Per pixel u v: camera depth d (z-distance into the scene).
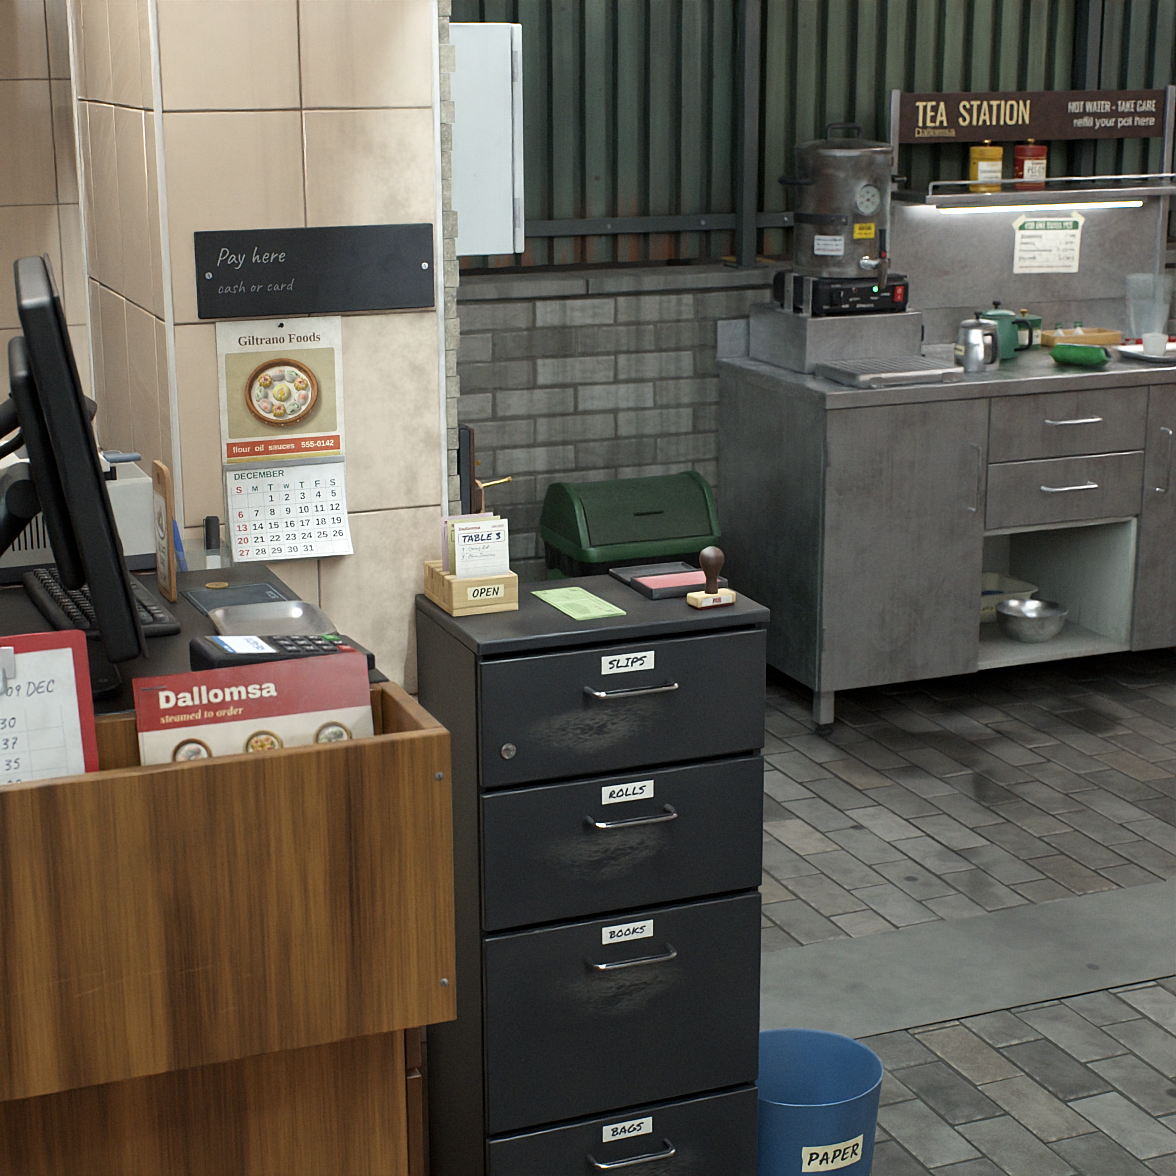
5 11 4.311
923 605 5.306
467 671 2.612
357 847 1.892
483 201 2.832
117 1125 2.007
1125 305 6.031
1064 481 5.380
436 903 1.935
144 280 2.713
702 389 5.652
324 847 1.880
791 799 4.912
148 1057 1.863
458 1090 2.825
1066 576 5.819
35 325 1.835
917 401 5.146
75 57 3.033
